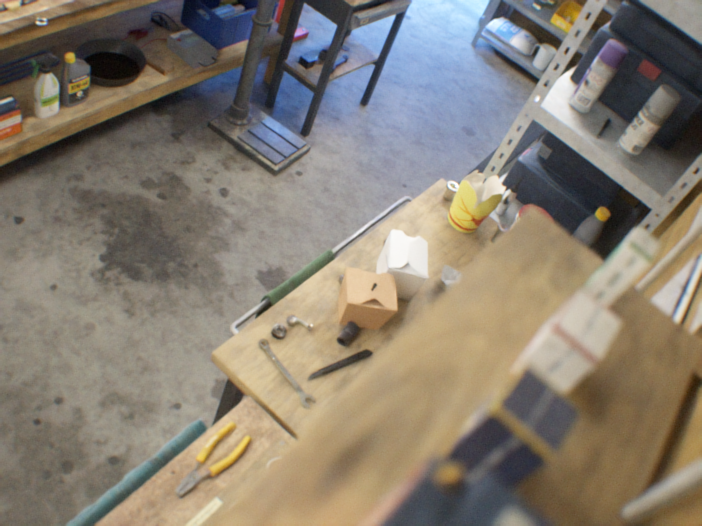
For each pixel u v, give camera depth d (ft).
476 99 12.920
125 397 6.723
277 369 4.210
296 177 9.762
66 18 6.571
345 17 8.813
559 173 6.423
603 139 5.167
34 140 7.430
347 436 1.355
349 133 10.868
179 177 9.025
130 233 8.135
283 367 4.211
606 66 4.986
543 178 6.396
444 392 1.505
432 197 5.834
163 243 8.199
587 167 5.961
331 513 1.234
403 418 1.426
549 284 1.864
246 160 9.668
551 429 1.199
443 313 1.664
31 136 7.310
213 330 7.610
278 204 9.280
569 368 1.481
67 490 5.899
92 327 7.122
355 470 1.310
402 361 1.526
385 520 0.825
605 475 1.486
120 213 8.289
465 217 5.498
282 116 10.616
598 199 6.300
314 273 5.055
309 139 10.441
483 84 13.425
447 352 1.585
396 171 10.595
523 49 13.979
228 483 3.553
